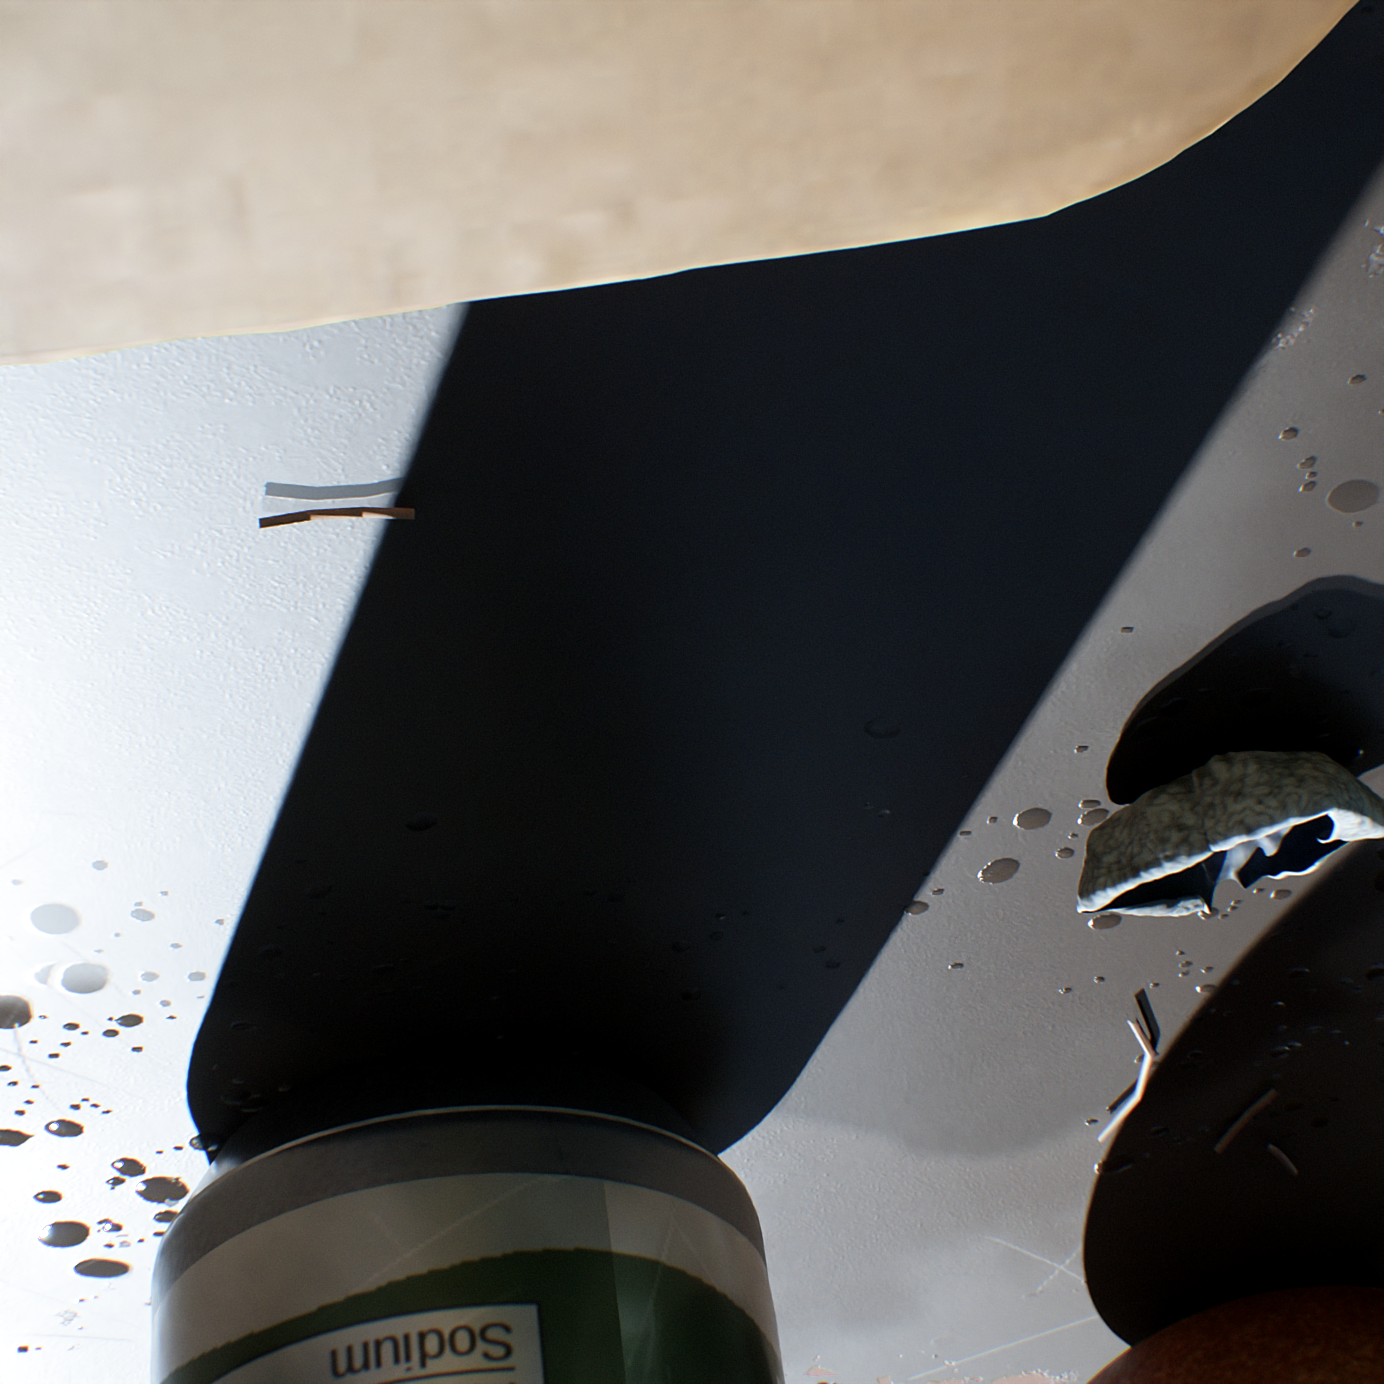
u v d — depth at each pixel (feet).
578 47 0.573
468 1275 1.034
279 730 0.955
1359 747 1.027
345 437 0.854
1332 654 0.984
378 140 0.581
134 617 0.905
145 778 0.966
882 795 1.018
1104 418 0.883
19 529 0.869
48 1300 1.228
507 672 0.945
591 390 0.851
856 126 0.599
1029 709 0.990
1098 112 0.606
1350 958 1.133
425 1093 1.083
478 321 0.825
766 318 0.836
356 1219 1.050
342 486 0.870
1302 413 0.891
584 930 1.062
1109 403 0.878
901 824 1.033
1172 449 0.897
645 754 0.986
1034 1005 1.134
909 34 0.584
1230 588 0.952
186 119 0.570
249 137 0.576
